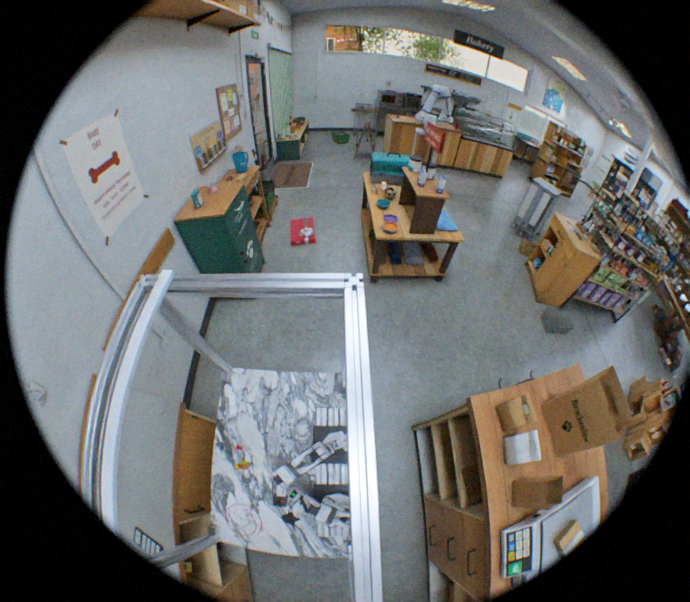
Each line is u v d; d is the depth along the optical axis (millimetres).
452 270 2480
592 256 1559
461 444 871
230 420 829
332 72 4585
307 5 2676
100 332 702
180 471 560
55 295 433
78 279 577
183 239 1502
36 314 316
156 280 478
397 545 868
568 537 209
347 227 2864
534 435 514
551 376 791
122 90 555
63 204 438
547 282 2046
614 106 2521
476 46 2121
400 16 3282
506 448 594
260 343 1833
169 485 464
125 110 649
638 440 756
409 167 1822
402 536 917
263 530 529
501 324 2041
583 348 1817
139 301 437
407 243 2461
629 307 1783
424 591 549
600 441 369
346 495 641
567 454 540
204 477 698
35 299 316
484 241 2875
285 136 4095
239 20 1103
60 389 373
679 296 1349
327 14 3234
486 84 4589
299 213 3030
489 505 479
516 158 6294
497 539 372
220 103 1690
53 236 408
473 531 497
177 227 1411
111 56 338
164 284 443
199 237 1509
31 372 234
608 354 1725
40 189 284
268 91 3059
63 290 482
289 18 3046
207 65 1253
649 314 2113
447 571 495
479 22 3023
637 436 814
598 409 422
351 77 4726
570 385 749
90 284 656
